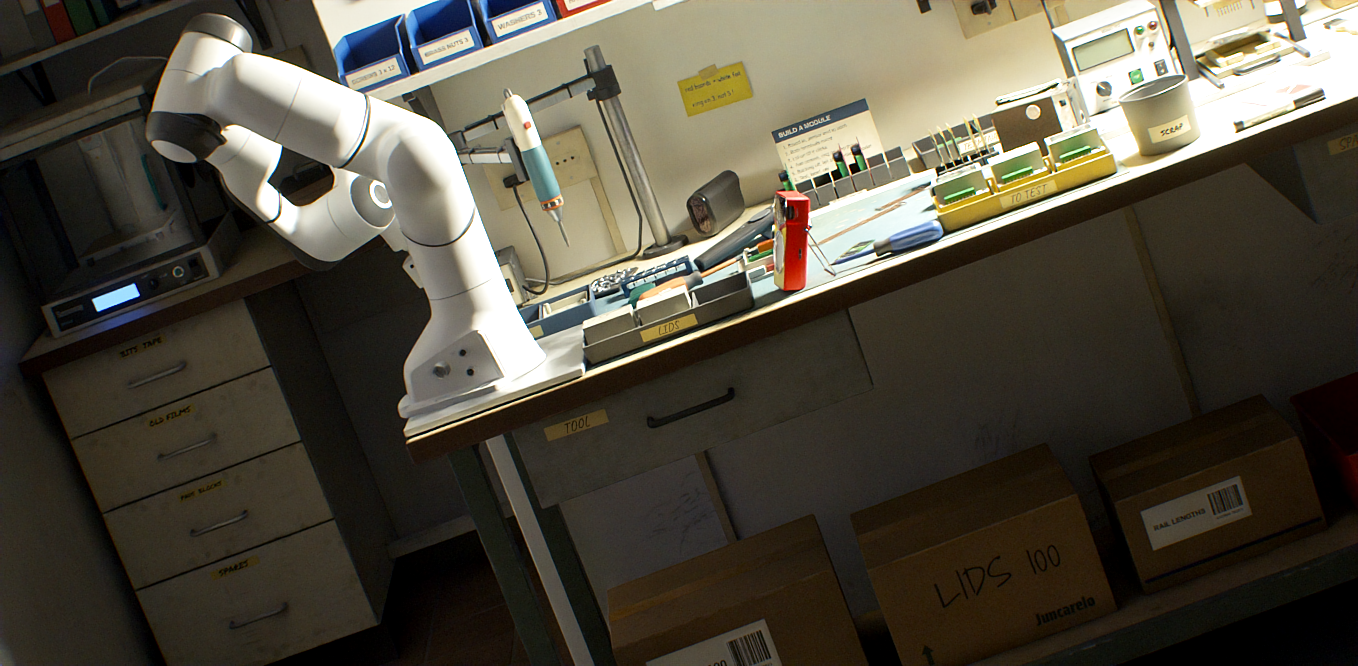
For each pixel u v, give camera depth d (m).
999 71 4.737
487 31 4.613
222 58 4.114
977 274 4.811
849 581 4.923
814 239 4.359
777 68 4.728
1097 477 4.627
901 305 4.820
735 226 4.664
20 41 6.459
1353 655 4.493
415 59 4.455
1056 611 4.471
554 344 4.266
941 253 4.034
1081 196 4.023
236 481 6.073
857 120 4.684
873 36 4.720
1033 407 4.863
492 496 4.149
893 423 4.864
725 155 4.757
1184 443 4.591
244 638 6.150
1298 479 4.453
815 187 4.691
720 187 4.664
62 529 5.916
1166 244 4.807
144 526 6.090
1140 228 4.800
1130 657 4.388
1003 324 4.831
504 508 6.515
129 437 6.047
